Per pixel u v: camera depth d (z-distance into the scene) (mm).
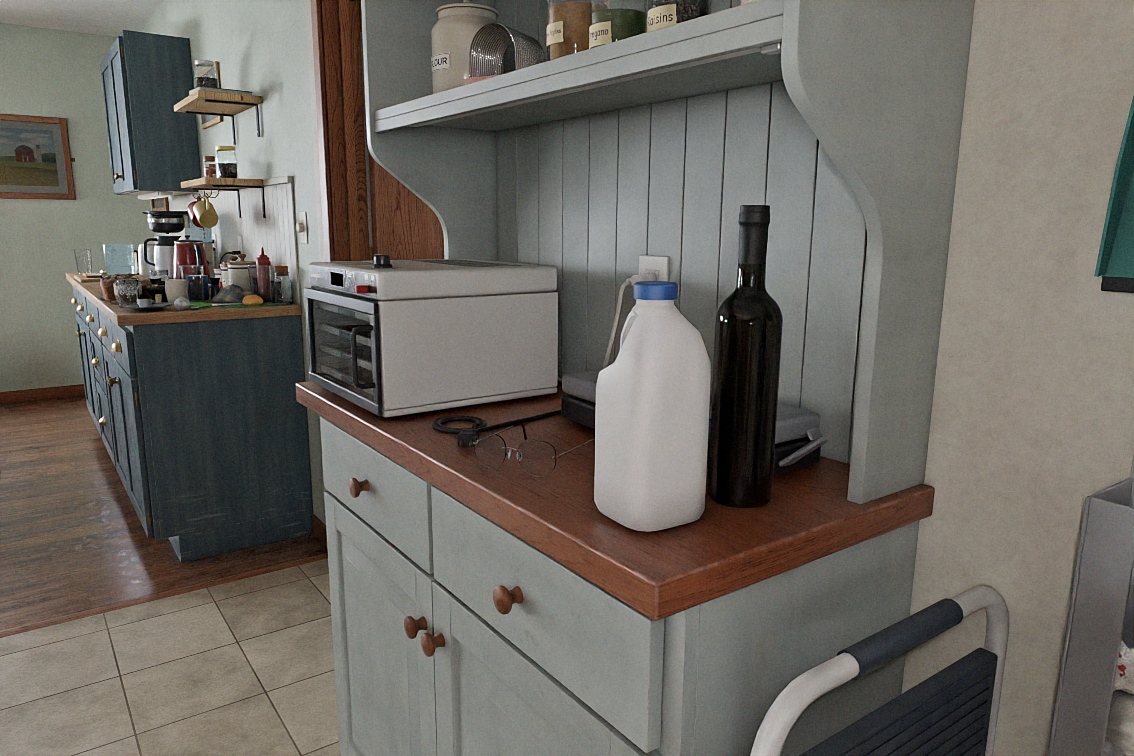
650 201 1272
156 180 3962
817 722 897
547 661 907
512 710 1000
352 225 2569
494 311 1292
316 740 1864
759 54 878
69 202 5268
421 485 1147
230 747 1837
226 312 2764
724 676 781
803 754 684
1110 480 787
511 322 1315
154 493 2735
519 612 949
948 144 854
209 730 1898
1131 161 699
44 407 5148
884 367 854
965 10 830
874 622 934
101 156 5330
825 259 1013
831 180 993
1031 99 807
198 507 2829
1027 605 868
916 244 850
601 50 922
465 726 1126
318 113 2495
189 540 2830
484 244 1665
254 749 1831
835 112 734
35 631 2348
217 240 3898
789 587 820
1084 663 727
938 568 949
